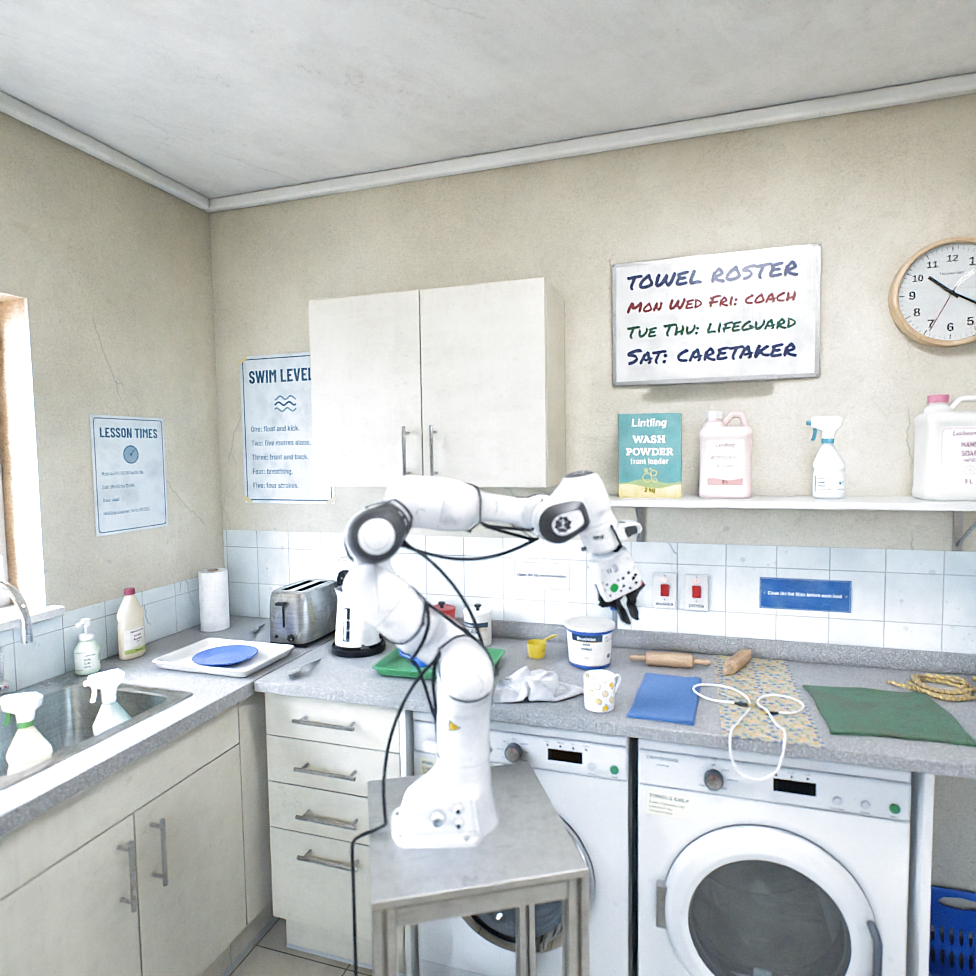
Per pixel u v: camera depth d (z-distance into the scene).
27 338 1.858
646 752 1.586
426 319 1.960
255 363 2.523
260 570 2.581
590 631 1.885
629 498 1.935
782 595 1.983
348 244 2.369
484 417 1.923
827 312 1.900
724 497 1.874
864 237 1.858
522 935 1.548
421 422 1.989
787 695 1.701
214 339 2.578
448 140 2.062
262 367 2.514
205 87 1.744
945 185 1.789
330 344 2.068
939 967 1.869
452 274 2.252
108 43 1.552
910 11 1.479
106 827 1.447
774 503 1.755
